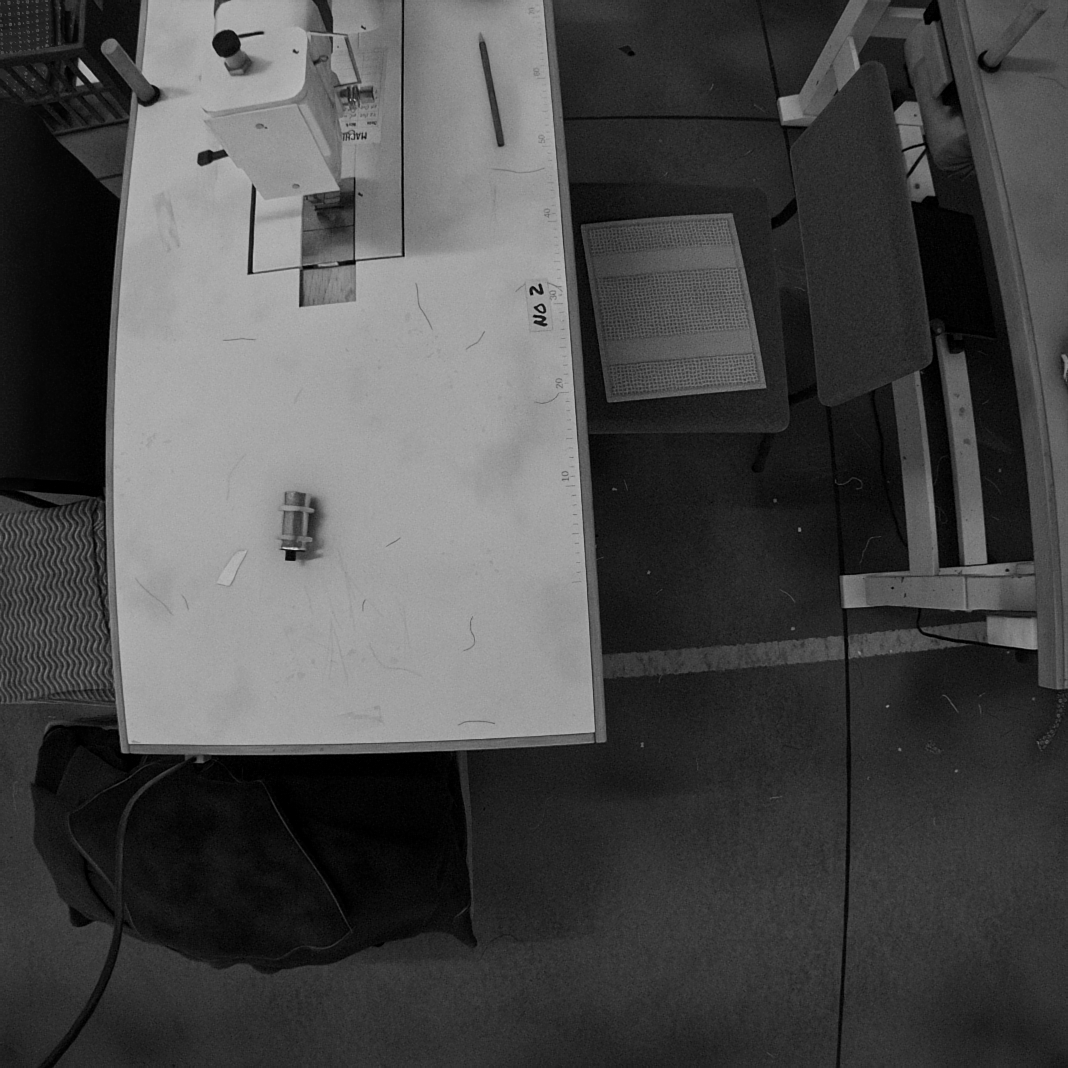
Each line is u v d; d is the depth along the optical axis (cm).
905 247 74.5
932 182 156.5
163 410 78.9
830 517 153.4
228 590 78.1
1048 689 151.9
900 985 149.3
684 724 151.9
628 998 149.5
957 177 156.6
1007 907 149.9
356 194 79.8
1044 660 80.0
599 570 153.1
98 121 154.8
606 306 108.8
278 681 77.7
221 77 53.5
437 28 80.7
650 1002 149.4
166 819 87.8
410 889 95.5
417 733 77.5
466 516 78.3
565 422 78.7
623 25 158.0
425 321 79.1
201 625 77.9
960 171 99.2
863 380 84.5
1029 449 81.2
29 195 76.7
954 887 150.2
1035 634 87.0
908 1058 148.5
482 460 78.6
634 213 109.7
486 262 79.4
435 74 80.4
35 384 77.5
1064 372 78.0
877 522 153.4
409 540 78.3
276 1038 149.0
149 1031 149.0
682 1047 148.9
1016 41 75.2
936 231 145.4
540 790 151.4
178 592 78.1
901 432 127.4
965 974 149.3
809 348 154.8
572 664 77.8
